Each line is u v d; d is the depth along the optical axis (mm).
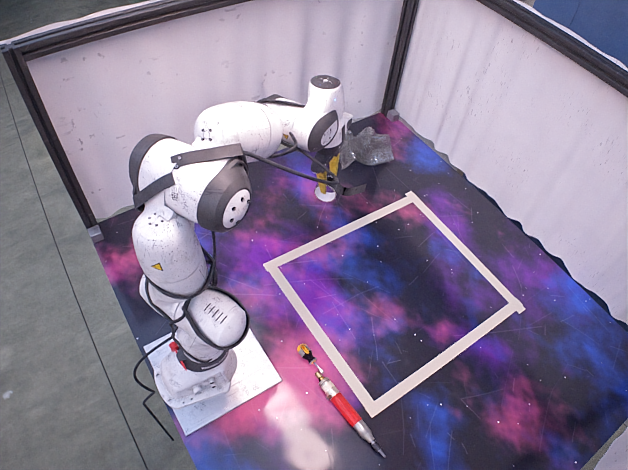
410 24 1630
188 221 771
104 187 1447
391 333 1337
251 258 1465
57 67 1100
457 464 1122
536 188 1508
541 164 1435
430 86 1724
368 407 1200
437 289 1440
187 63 1308
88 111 1238
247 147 762
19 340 2007
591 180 1310
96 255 2323
